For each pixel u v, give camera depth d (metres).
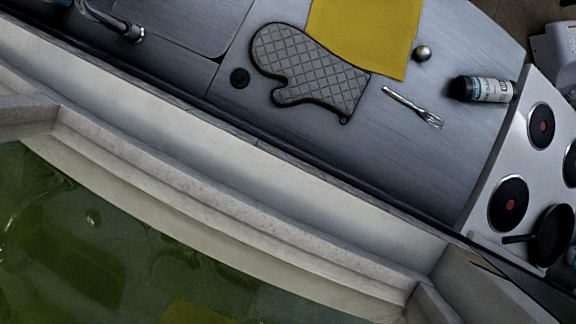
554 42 1.409
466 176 0.859
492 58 0.809
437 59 0.807
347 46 0.796
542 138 0.830
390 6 0.781
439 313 0.510
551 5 1.633
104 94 0.603
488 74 0.816
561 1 1.600
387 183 0.853
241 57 0.796
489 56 0.808
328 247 0.605
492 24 0.793
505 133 0.841
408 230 0.664
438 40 0.799
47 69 0.588
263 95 0.811
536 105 0.816
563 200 0.876
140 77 0.717
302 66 0.775
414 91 0.819
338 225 0.656
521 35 1.669
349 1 0.778
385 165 0.846
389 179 0.852
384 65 0.804
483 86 0.756
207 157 0.629
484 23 0.792
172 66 0.793
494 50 0.805
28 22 0.676
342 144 0.835
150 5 0.942
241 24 0.787
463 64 0.810
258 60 0.772
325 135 0.830
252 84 0.806
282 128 0.825
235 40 0.789
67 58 0.587
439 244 0.672
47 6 0.745
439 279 0.637
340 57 0.784
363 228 0.659
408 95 0.820
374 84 0.814
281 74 0.784
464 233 0.873
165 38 0.780
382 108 0.824
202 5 0.949
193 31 0.961
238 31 0.785
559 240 0.887
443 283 0.617
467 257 0.598
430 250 0.673
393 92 0.814
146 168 0.573
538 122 0.821
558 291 0.839
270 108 0.817
